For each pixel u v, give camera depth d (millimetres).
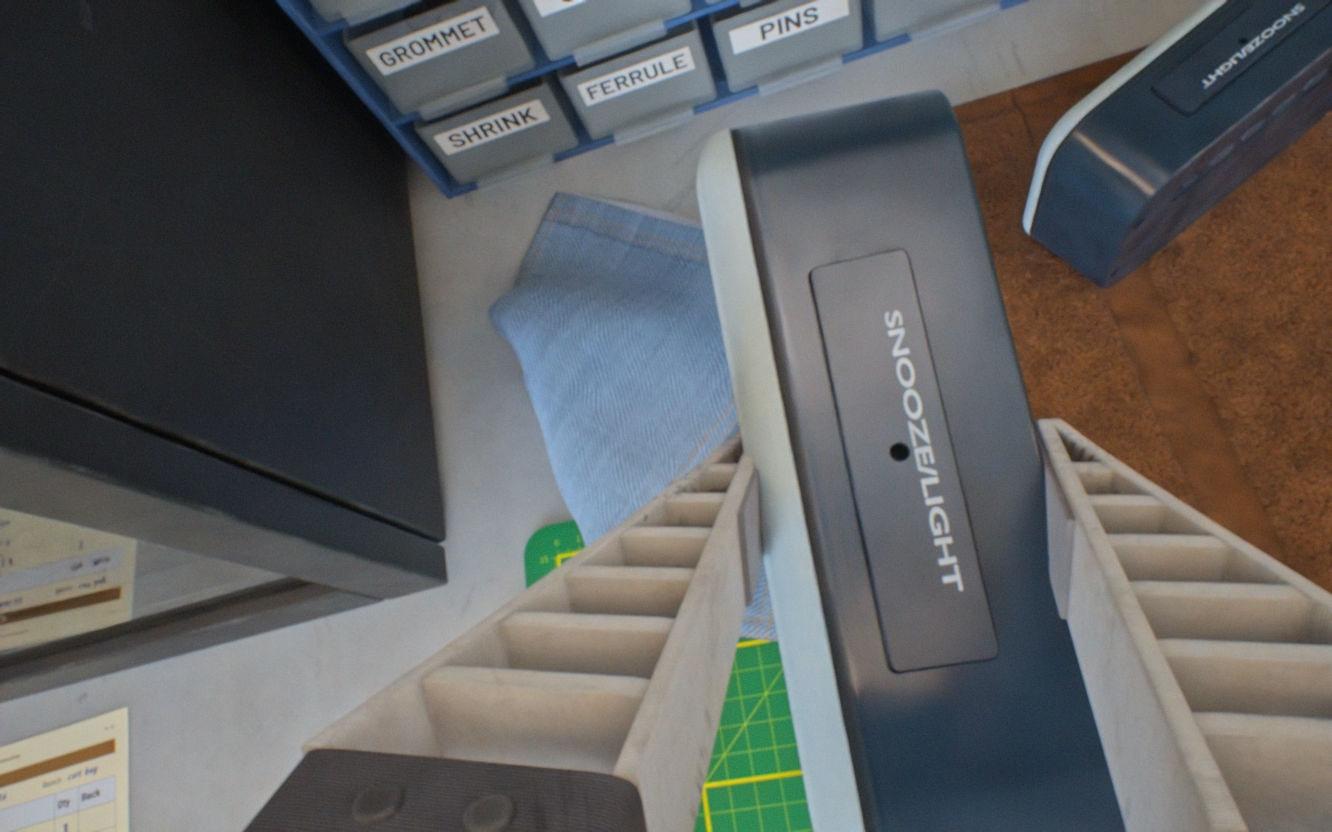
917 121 142
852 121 145
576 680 90
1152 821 80
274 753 380
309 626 396
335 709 379
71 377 208
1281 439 319
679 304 384
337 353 332
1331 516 307
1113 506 114
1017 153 382
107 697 409
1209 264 346
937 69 410
